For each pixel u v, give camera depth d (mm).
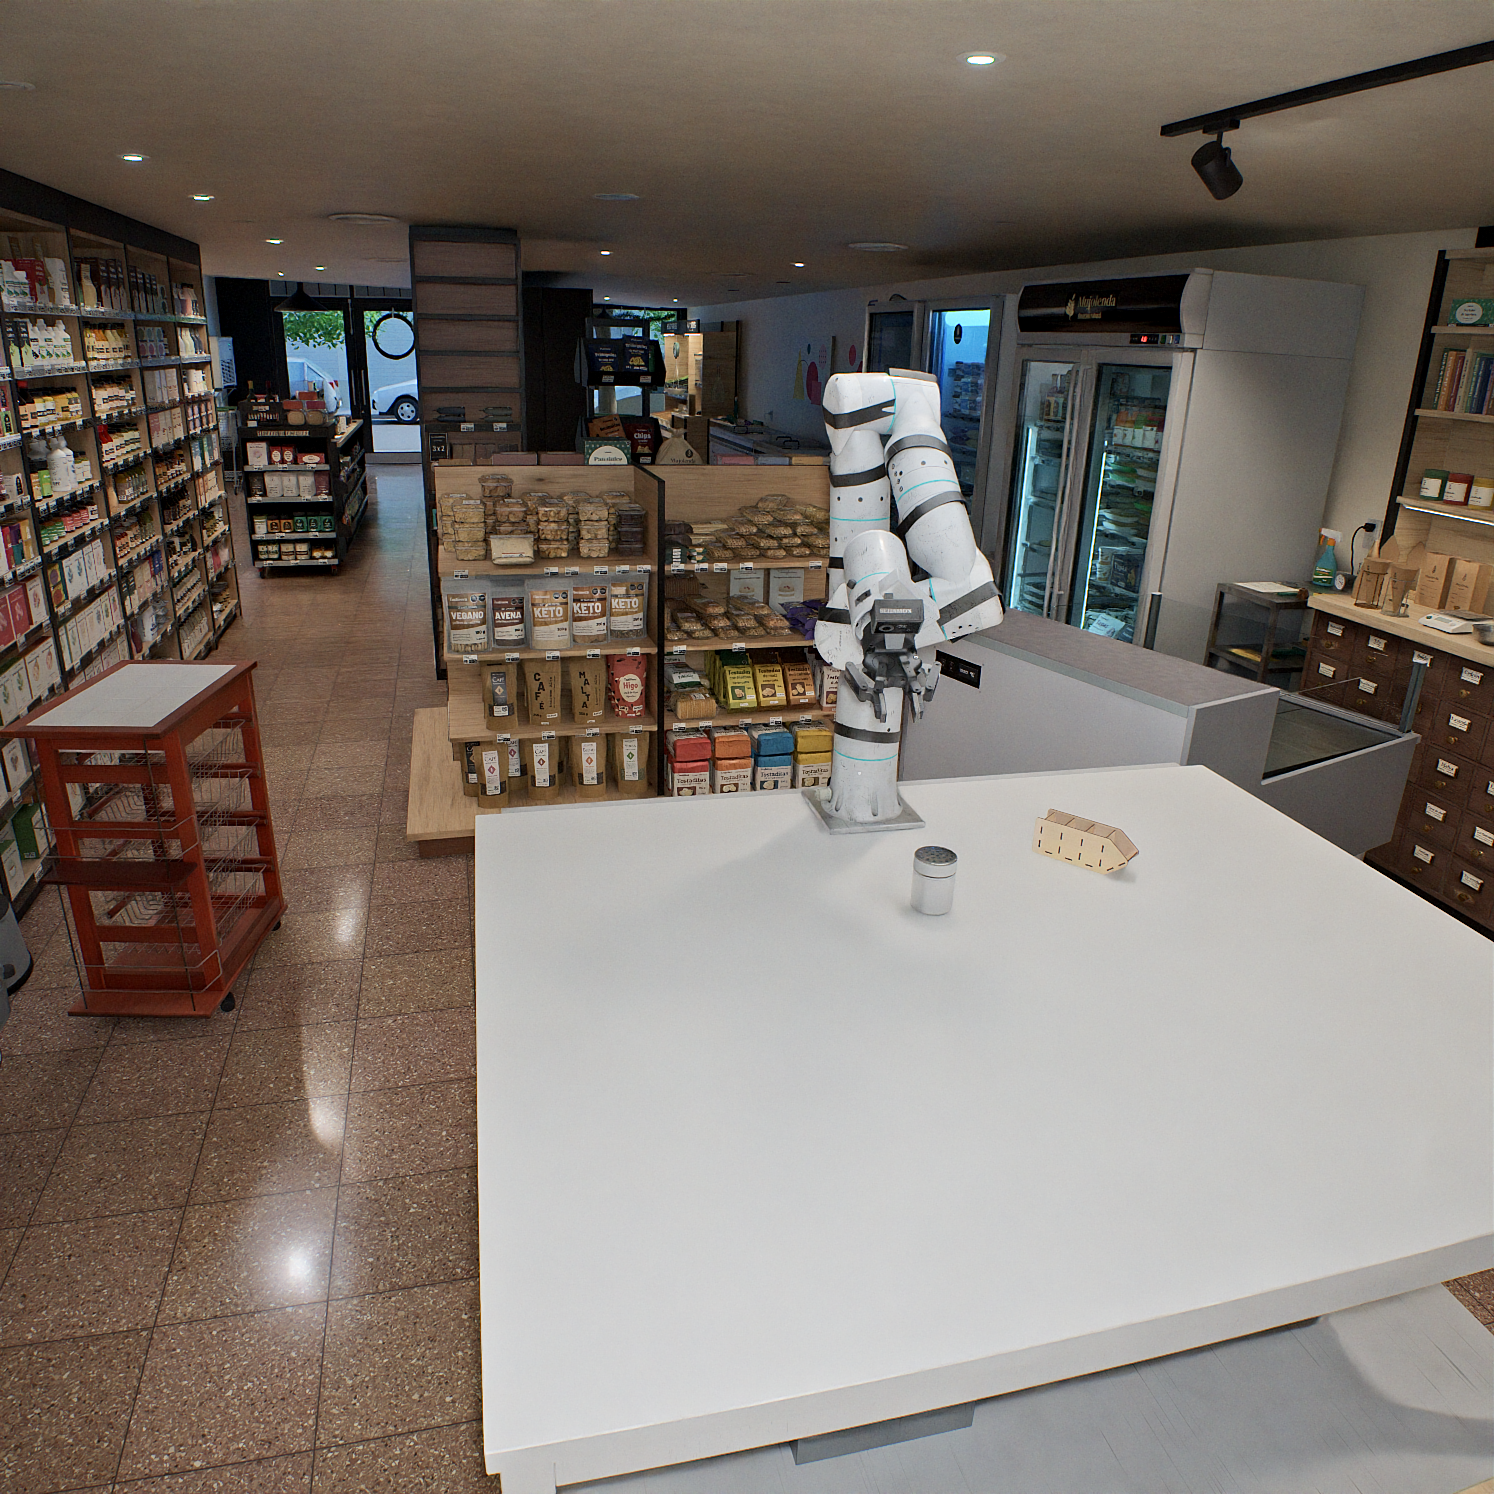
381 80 2200
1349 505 4240
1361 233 3965
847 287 9201
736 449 10610
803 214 4324
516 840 1933
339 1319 1933
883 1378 931
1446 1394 1573
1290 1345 1665
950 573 1628
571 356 8437
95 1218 2124
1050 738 2887
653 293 11356
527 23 1790
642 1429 882
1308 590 4109
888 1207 1125
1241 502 4145
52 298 3732
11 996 2835
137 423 4850
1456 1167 1189
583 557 3820
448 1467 1675
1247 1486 1441
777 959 1585
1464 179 2740
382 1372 1834
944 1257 1062
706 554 3941
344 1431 1723
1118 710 2672
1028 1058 1375
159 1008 2709
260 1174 2271
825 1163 1186
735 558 3884
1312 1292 1046
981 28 1739
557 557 3807
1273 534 4238
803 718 4071
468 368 5337
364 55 2000
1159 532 4094
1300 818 2904
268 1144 2359
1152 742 2597
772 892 1779
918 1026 1436
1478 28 1541
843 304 9496
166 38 1861
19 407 3457
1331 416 4120
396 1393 1796
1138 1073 1349
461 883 3550
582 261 7148
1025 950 1627
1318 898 1808
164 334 5447
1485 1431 1511
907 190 3572
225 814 2885
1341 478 4269
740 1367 937
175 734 2539
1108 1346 994
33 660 3406
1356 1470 1459
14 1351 1817
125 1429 1696
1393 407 3990
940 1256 1064
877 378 1738
